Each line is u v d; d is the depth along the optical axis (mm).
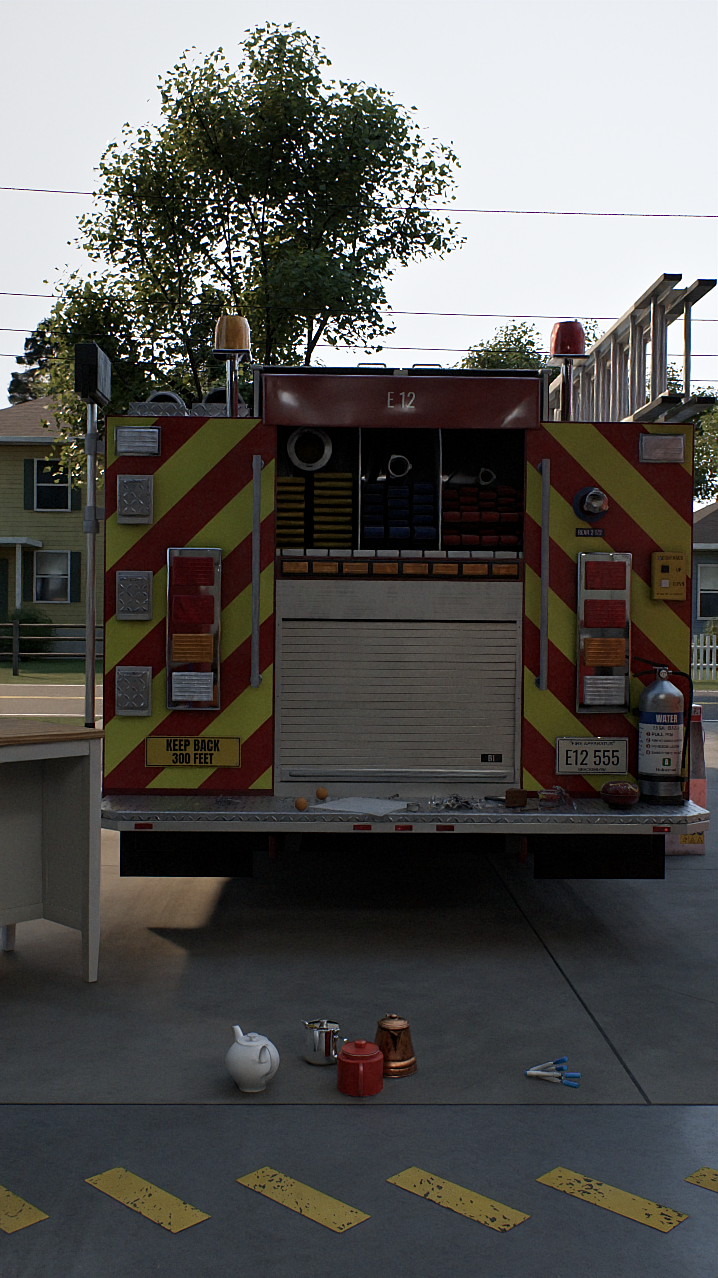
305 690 5053
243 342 5080
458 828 4633
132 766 5030
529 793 5069
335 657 5048
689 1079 3427
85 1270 2401
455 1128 3088
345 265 25880
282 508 5208
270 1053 3230
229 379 5113
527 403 5052
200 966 4487
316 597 5038
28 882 4420
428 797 5049
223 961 4555
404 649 5054
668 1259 2464
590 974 4435
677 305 5123
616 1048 3670
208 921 5151
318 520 5212
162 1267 2415
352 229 26409
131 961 4543
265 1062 3277
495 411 5055
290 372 5188
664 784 4891
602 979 4375
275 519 5028
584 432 5051
